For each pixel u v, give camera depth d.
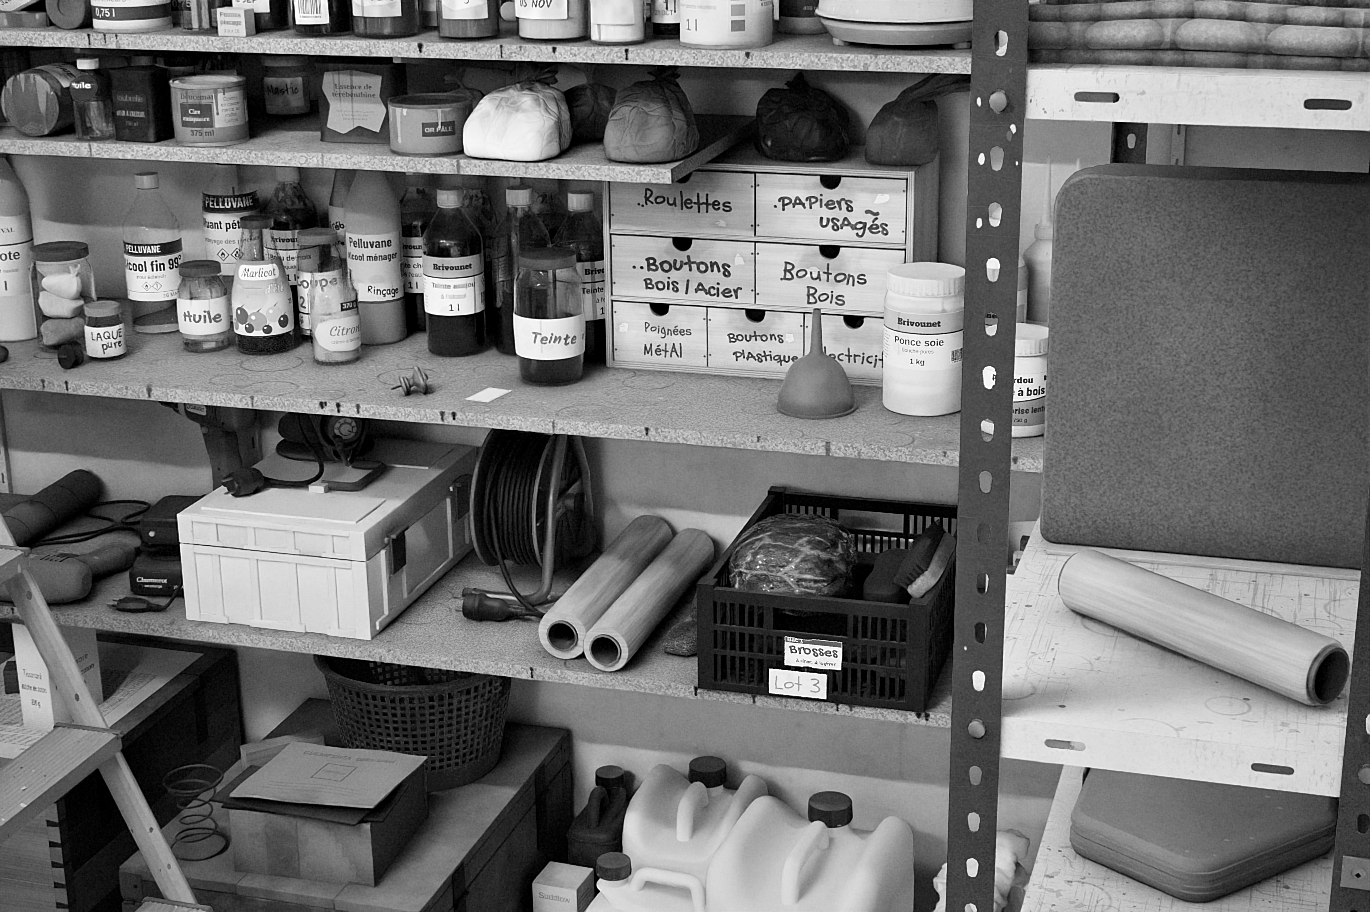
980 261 1.432
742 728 3.252
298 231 3.037
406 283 3.078
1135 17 1.394
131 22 2.704
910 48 2.474
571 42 2.564
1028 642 1.660
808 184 2.755
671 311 2.865
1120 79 1.371
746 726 3.249
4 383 2.912
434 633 2.915
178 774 3.321
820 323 2.681
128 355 3.001
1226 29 1.371
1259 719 1.522
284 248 3.116
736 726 3.254
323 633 2.919
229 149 2.725
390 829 2.911
